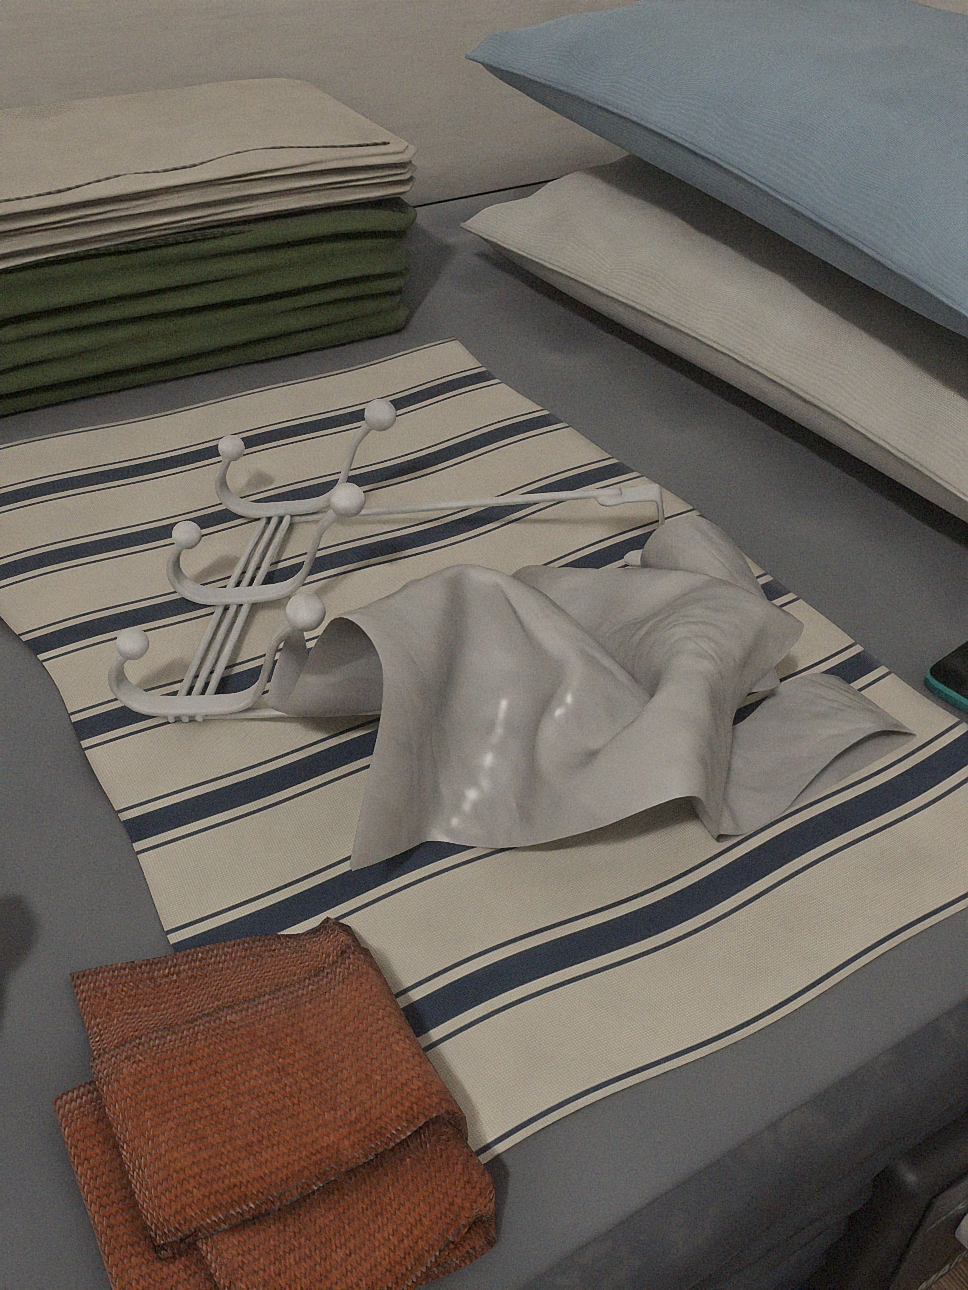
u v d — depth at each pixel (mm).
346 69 1205
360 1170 459
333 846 606
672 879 597
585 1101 506
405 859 601
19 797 625
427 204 1283
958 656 719
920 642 744
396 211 974
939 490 775
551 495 773
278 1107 471
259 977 531
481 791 614
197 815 618
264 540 783
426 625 565
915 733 681
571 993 545
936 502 788
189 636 725
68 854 597
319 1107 470
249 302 955
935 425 768
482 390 966
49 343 893
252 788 634
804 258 889
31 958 551
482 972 553
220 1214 441
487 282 1139
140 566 776
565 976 552
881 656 733
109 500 832
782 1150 499
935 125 736
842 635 745
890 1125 529
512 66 1002
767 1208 498
